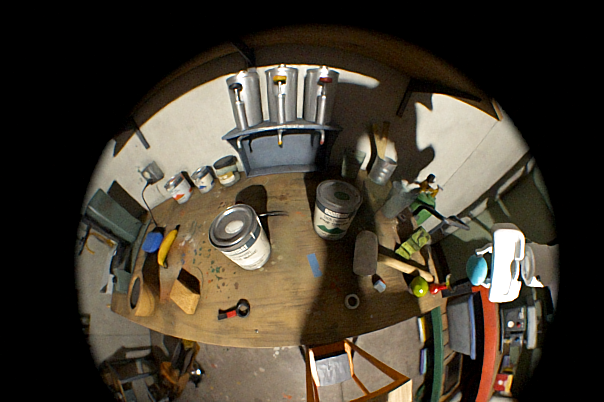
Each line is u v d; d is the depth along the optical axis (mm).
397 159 436
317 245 336
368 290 308
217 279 275
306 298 287
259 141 320
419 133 266
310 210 375
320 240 342
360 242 296
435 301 317
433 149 316
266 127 202
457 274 1177
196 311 238
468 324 503
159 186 269
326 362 769
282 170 436
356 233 363
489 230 605
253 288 281
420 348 1056
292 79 99
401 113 203
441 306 783
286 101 161
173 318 214
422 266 356
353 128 316
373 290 310
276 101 144
